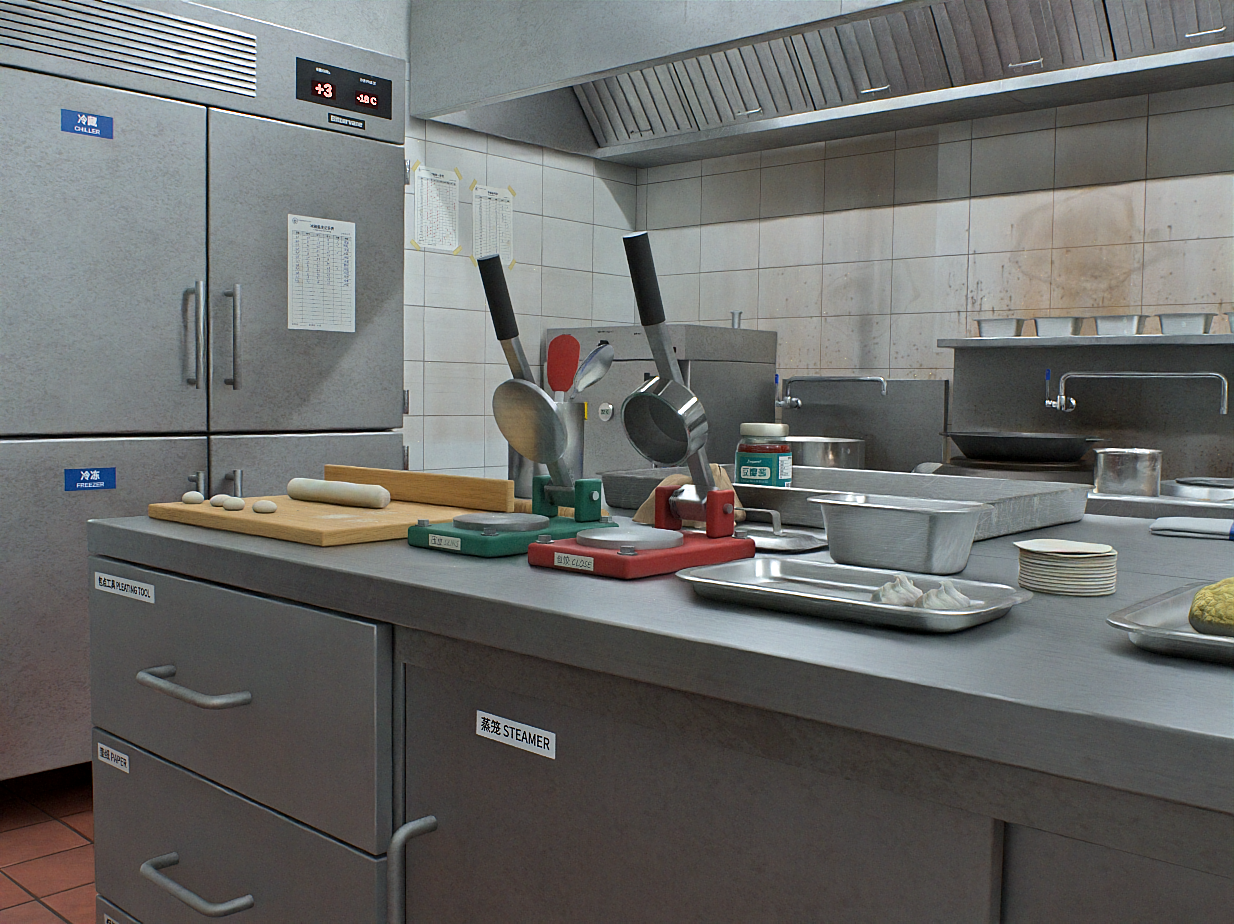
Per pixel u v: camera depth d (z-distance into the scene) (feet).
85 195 8.662
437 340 14.404
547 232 15.703
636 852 2.890
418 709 3.450
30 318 8.416
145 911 4.530
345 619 3.549
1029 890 2.294
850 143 14.606
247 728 3.955
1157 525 4.761
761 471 5.155
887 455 14.283
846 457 13.090
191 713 4.213
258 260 9.767
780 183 15.325
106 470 8.896
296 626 3.728
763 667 2.517
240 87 9.570
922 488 5.828
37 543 8.539
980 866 2.281
